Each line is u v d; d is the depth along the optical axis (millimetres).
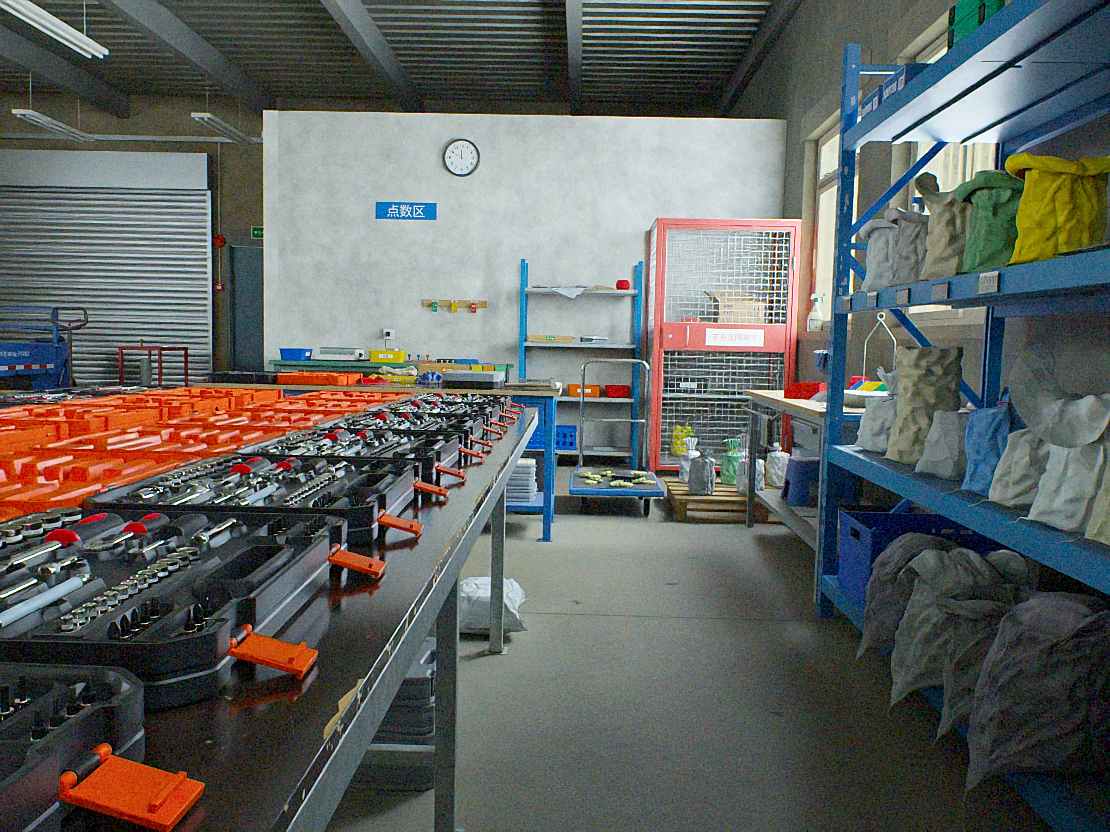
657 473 7229
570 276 7682
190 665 598
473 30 8597
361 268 7719
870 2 5379
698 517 5323
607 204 7626
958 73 2360
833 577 3415
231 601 682
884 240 3143
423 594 898
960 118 2970
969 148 4221
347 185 7666
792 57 7389
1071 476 1821
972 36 2223
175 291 11358
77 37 6749
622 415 7767
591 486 5386
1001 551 2400
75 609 644
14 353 9019
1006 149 3282
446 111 11142
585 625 3301
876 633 2624
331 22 8500
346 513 1059
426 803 2010
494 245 7676
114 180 11107
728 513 5574
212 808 473
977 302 3092
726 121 7547
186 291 11354
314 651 684
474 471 1706
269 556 864
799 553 4536
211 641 608
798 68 7169
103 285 11370
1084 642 1750
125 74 10335
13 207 11344
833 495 3425
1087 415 1778
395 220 7680
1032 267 1898
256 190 11276
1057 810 1748
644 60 9386
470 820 1943
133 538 922
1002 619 1891
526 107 11115
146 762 521
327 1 7149
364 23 8061
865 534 2996
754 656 3013
